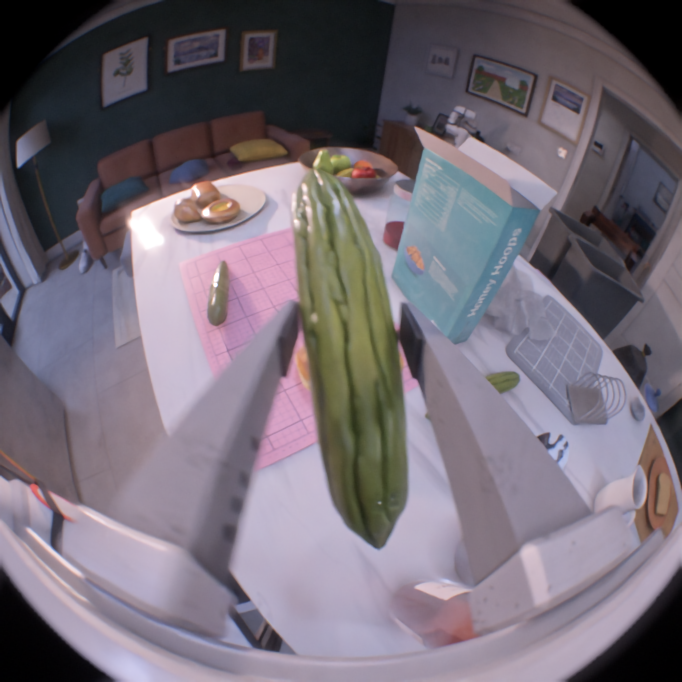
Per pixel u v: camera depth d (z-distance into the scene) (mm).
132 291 1686
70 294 1633
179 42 1169
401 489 92
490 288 380
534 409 421
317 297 105
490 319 535
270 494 321
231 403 57
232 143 2186
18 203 1069
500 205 278
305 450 361
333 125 2878
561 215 1178
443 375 69
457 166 314
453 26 1394
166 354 421
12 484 118
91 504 870
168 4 641
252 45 1599
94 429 1109
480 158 346
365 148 3368
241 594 648
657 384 1269
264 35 1546
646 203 3279
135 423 1184
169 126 1889
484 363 469
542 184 278
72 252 1920
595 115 1005
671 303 1046
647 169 2720
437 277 434
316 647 197
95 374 1294
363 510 90
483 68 1569
